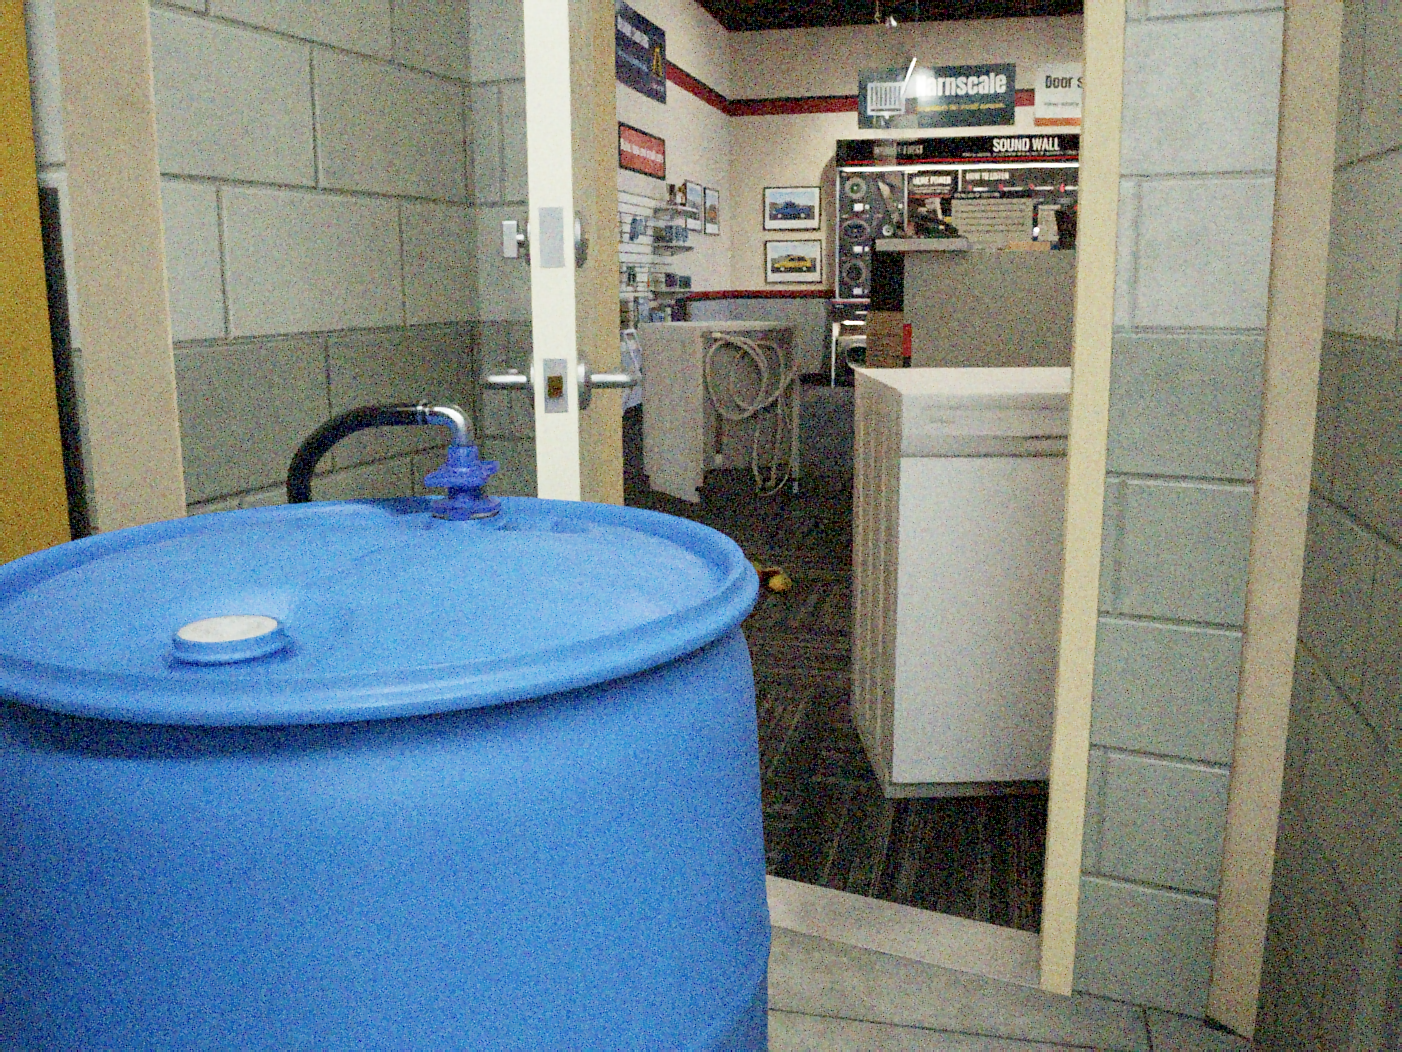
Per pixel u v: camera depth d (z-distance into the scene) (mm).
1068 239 5335
